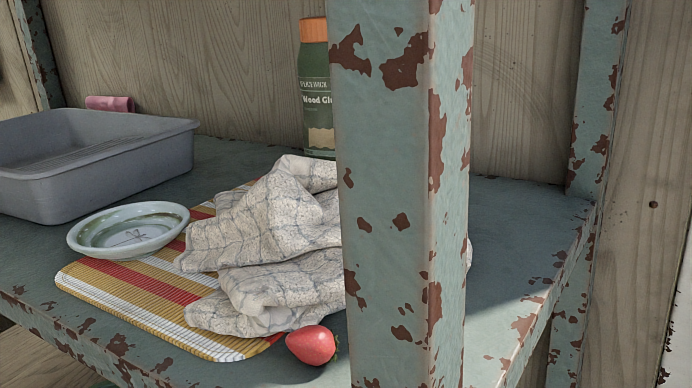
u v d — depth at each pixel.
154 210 0.465
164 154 0.584
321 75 0.550
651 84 0.448
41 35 0.954
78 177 0.496
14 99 1.138
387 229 0.153
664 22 0.428
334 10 0.138
